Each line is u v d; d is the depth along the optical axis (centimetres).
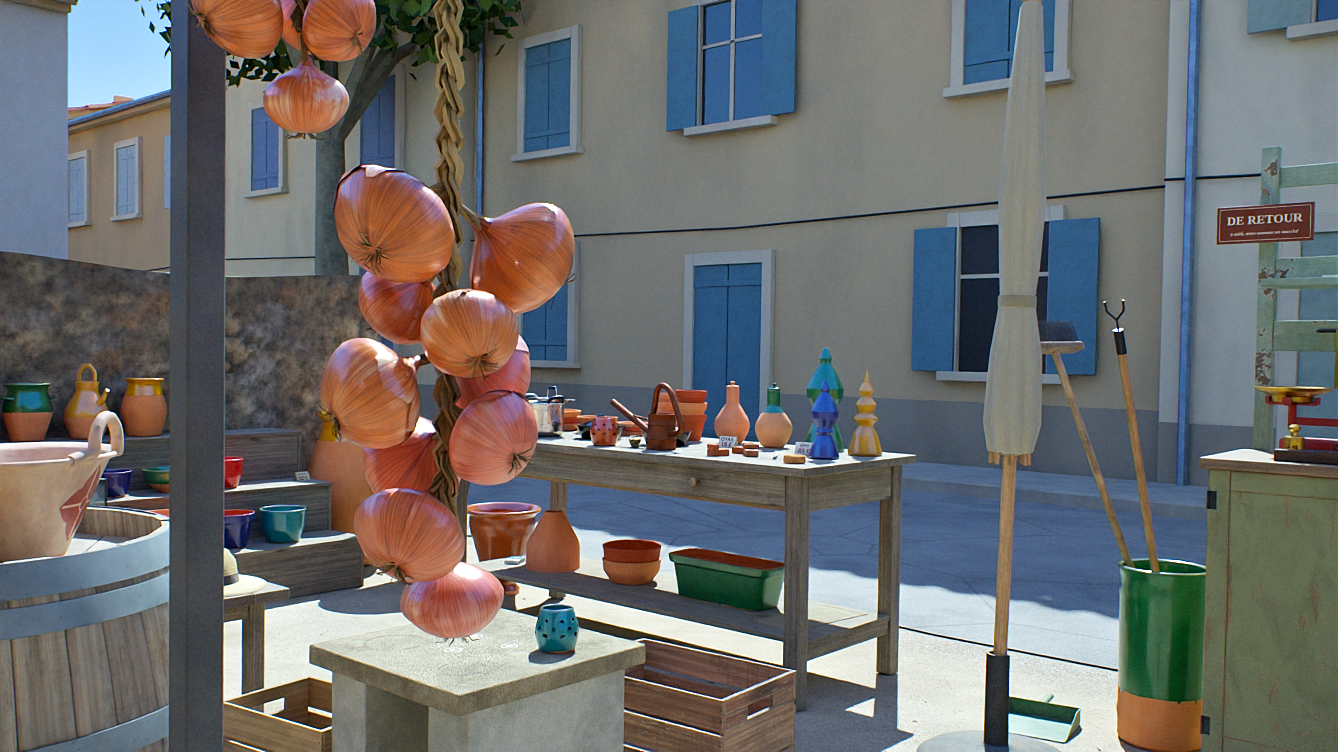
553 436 471.4
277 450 579.1
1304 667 295.7
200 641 114.0
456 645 285.3
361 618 487.7
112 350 548.4
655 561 458.1
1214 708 309.8
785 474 365.8
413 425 85.2
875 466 393.9
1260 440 338.3
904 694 391.3
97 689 142.9
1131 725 342.0
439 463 91.1
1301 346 331.1
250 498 537.8
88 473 163.1
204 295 113.2
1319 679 293.4
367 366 83.1
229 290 592.5
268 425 610.8
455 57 88.9
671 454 402.2
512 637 294.0
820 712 370.3
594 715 279.9
